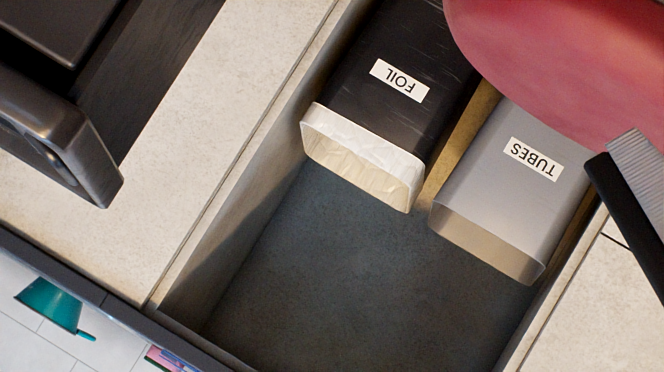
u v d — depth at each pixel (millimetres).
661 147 1505
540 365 2548
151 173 2612
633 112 1456
